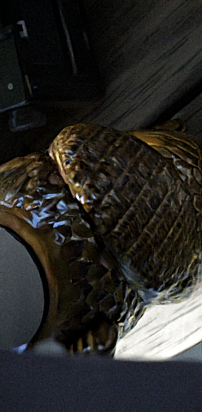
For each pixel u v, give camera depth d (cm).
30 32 26.4
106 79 31.6
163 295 19.1
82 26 30.3
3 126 32.4
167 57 29.7
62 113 33.3
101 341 16.5
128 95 31.1
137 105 31.0
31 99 25.9
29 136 34.6
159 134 25.2
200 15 28.5
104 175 17.2
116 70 31.3
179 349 32.0
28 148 34.8
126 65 30.9
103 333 16.8
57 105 28.7
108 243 16.7
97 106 32.2
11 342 17.2
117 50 31.0
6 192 17.2
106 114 32.0
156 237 17.4
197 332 31.3
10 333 17.2
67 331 16.8
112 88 31.5
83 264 16.4
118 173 17.4
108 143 18.3
